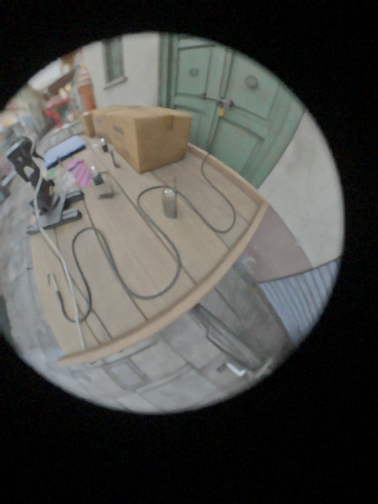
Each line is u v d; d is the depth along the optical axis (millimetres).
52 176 478
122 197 378
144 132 298
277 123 228
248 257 765
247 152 487
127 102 910
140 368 512
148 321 196
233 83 246
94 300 221
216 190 399
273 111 207
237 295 846
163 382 413
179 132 359
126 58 385
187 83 430
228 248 296
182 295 235
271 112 220
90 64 651
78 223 327
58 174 480
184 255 284
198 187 407
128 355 588
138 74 513
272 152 329
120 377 428
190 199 376
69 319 180
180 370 492
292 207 332
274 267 543
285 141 235
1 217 1293
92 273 255
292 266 395
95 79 943
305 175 208
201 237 309
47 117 6956
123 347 140
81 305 210
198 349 609
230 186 422
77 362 99
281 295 543
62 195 340
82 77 882
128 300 228
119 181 420
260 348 454
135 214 344
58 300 206
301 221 299
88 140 708
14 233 1116
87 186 412
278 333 478
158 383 406
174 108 681
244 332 626
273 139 302
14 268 837
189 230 319
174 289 243
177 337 692
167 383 405
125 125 303
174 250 284
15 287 708
